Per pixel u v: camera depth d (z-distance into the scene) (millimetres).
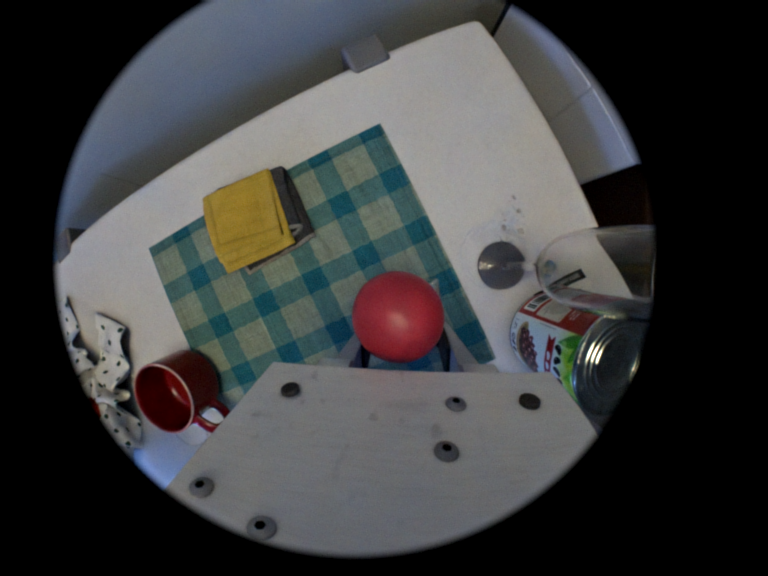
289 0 268
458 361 114
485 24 442
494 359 305
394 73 312
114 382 310
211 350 330
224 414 300
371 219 314
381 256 313
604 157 323
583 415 61
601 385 186
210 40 273
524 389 76
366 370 94
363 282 315
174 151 431
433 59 309
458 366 110
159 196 337
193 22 236
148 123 343
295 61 372
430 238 309
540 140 299
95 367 339
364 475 53
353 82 316
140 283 339
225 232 307
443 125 308
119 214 342
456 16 399
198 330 331
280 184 300
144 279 339
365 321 100
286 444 62
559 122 374
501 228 304
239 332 327
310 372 94
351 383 87
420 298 98
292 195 313
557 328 223
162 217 336
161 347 337
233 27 272
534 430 60
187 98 341
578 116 332
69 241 352
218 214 308
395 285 101
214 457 57
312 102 320
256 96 406
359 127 316
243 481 51
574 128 351
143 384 288
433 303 99
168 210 335
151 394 298
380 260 314
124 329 340
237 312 327
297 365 99
